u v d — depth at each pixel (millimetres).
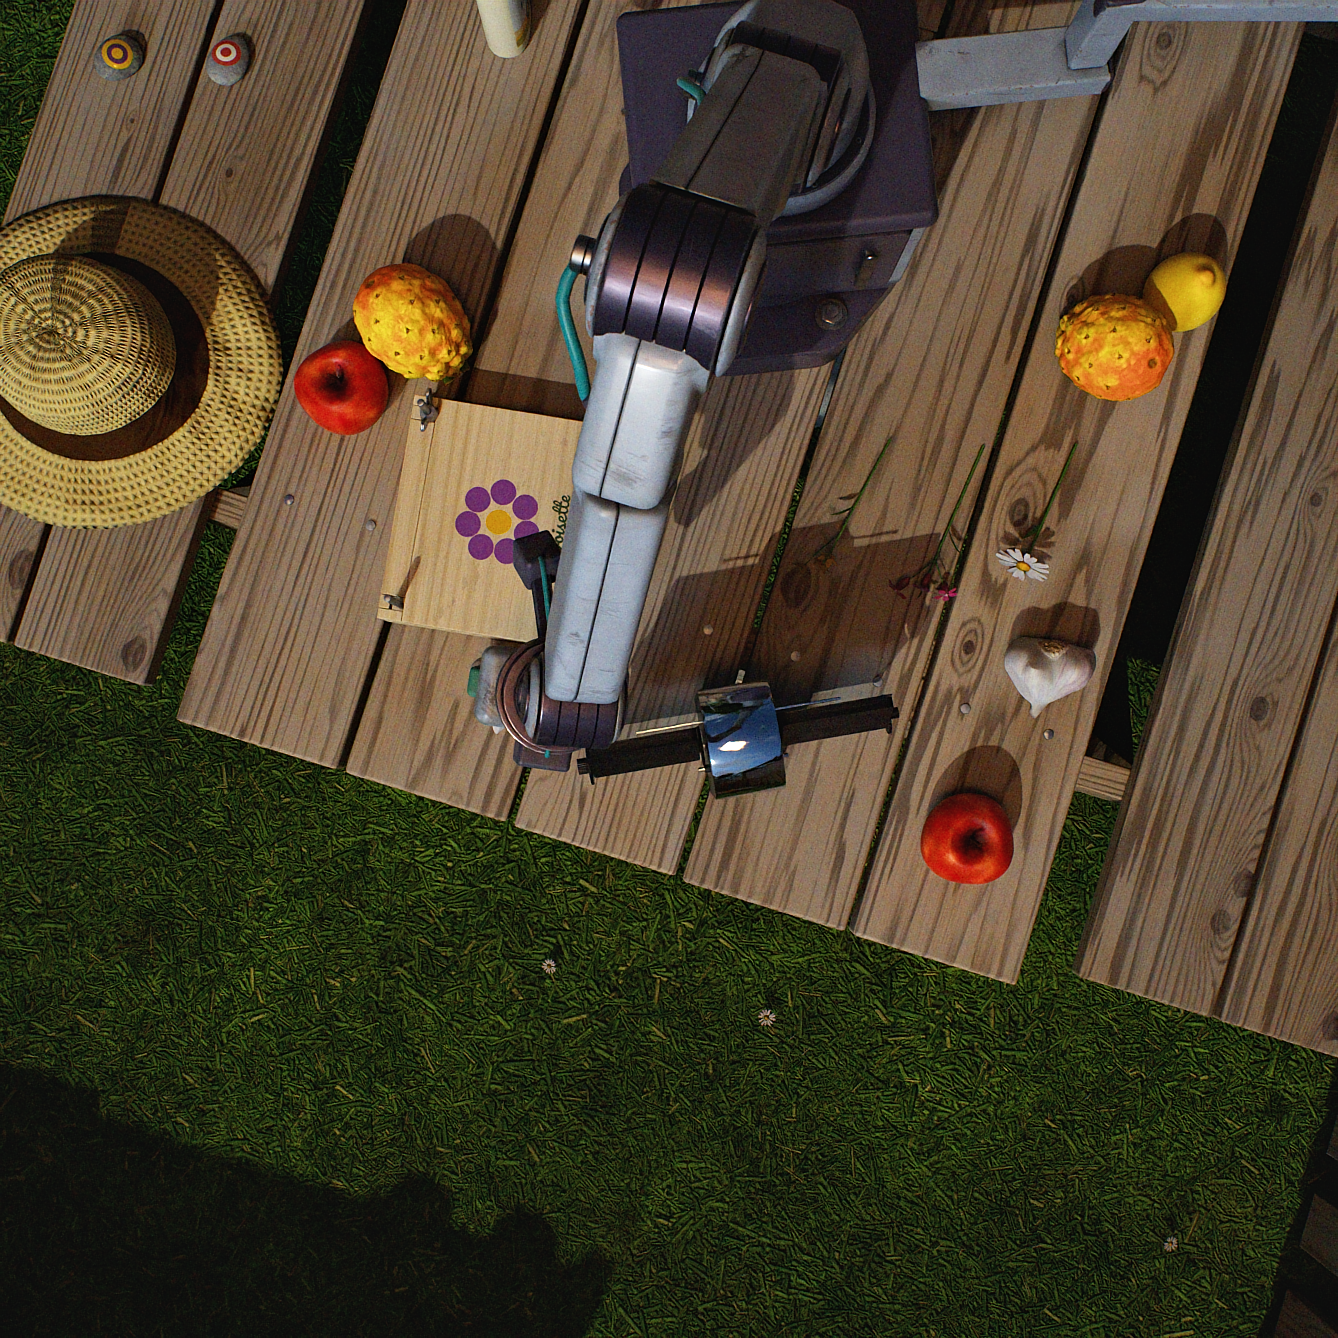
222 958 1885
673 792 1176
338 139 1927
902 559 1183
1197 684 1458
